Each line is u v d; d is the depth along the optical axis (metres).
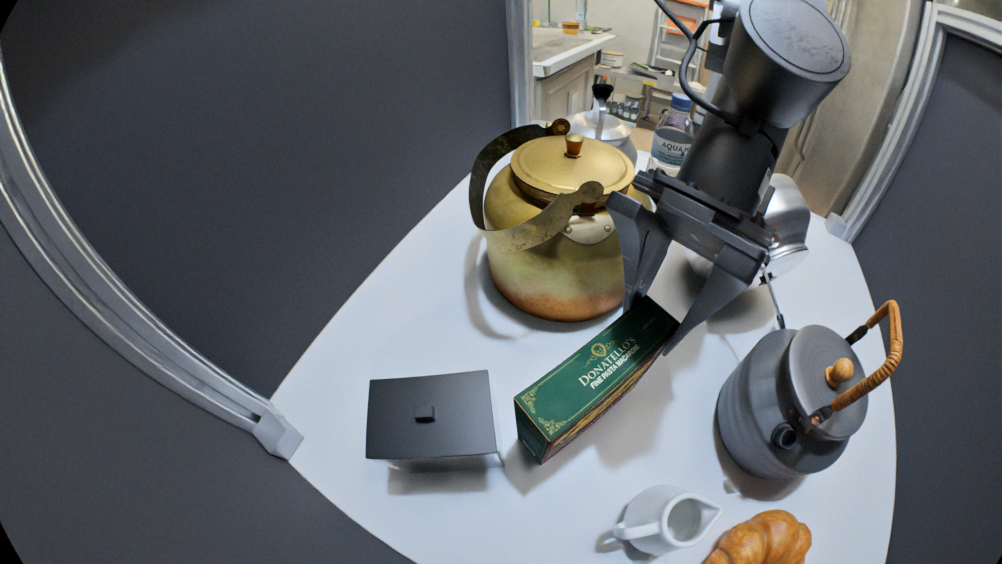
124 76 0.075
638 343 0.205
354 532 0.198
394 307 0.394
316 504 0.205
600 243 0.282
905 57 0.263
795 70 0.074
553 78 0.911
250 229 0.242
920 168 0.208
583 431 0.276
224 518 0.089
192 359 0.176
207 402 0.192
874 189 0.335
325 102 0.268
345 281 0.391
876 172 0.326
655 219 0.194
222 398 0.216
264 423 0.253
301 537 0.132
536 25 2.201
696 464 0.248
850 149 0.662
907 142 0.229
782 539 0.142
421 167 0.459
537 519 0.232
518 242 0.271
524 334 0.362
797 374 0.186
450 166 0.528
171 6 0.079
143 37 0.073
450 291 0.408
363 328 0.374
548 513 0.235
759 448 0.197
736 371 0.266
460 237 0.474
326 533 0.162
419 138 0.430
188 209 0.174
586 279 0.306
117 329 0.108
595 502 0.238
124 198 0.113
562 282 0.311
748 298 0.374
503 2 0.458
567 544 0.214
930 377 0.153
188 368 0.172
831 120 0.787
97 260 0.094
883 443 0.189
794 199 0.247
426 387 0.221
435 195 0.519
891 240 0.301
